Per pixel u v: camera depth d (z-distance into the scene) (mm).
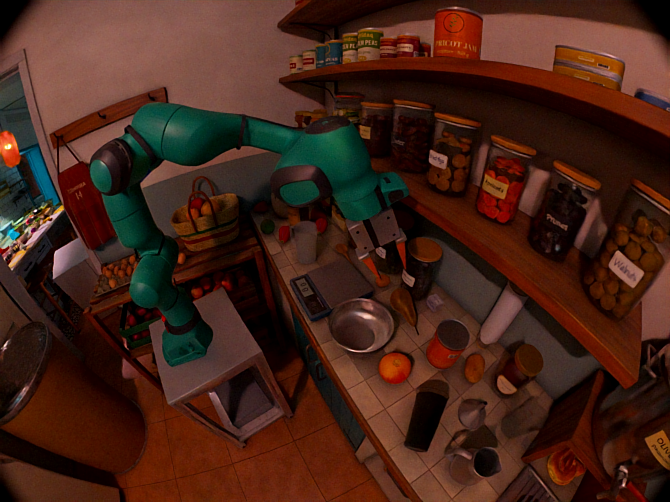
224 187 1219
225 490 869
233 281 1301
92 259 945
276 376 1482
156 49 630
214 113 355
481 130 531
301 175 360
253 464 1017
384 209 422
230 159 1150
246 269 1338
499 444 423
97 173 284
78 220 763
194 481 871
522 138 433
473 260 711
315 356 1033
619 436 162
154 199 1033
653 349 171
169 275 572
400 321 770
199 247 1090
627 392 190
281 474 988
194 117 323
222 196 1167
